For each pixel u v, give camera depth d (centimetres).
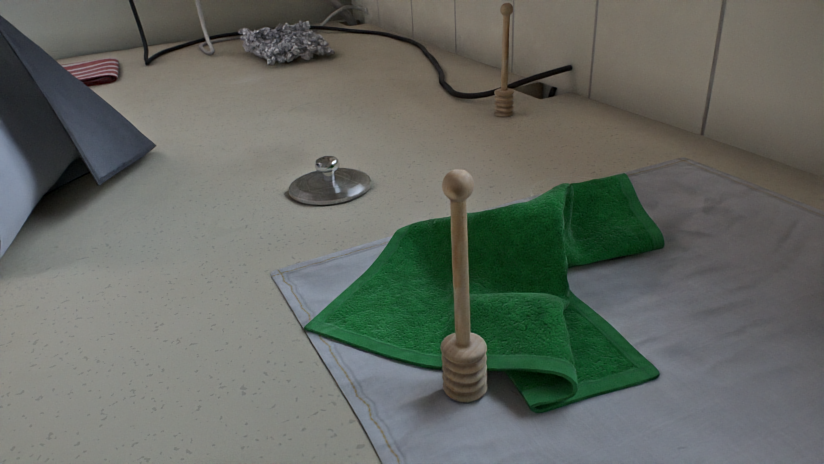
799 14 43.5
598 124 58.8
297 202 47.9
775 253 36.3
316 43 94.6
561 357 26.7
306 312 34.4
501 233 33.7
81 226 46.8
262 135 63.4
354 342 31.3
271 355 31.4
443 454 24.9
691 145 52.3
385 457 24.9
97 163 47.6
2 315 36.6
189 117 70.8
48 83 44.9
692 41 52.5
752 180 45.4
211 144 61.8
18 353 33.1
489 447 25.0
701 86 52.9
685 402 26.4
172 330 34.0
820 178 44.9
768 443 24.1
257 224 45.0
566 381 26.8
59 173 53.0
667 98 56.6
